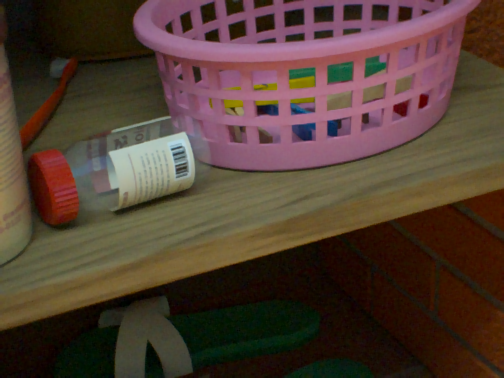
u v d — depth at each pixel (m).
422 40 0.634
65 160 0.574
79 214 0.605
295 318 1.044
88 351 1.009
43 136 0.701
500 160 0.650
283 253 1.132
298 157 0.636
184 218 0.596
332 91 0.616
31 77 0.796
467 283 0.898
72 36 0.802
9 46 0.858
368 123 0.693
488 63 0.790
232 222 0.590
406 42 0.625
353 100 0.626
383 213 0.624
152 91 0.765
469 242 0.875
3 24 0.522
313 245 1.146
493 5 0.776
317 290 1.120
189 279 1.091
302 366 1.006
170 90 0.641
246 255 0.592
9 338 1.025
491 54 0.791
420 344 0.989
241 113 0.689
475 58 0.800
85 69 0.808
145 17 0.642
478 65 0.787
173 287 1.086
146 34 0.617
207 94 0.619
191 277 1.091
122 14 0.799
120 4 0.795
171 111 0.661
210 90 0.616
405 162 0.649
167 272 0.573
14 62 0.825
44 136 0.701
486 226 0.853
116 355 0.959
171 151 0.595
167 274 0.574
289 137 0.627
